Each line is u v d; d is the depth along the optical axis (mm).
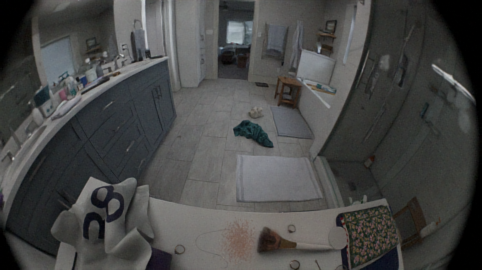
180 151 1419
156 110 1224
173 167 1259
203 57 2757
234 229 243
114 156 720
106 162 637
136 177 966
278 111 2164
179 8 1613
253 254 206
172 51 2071
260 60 2891
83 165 456
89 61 582
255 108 1952
